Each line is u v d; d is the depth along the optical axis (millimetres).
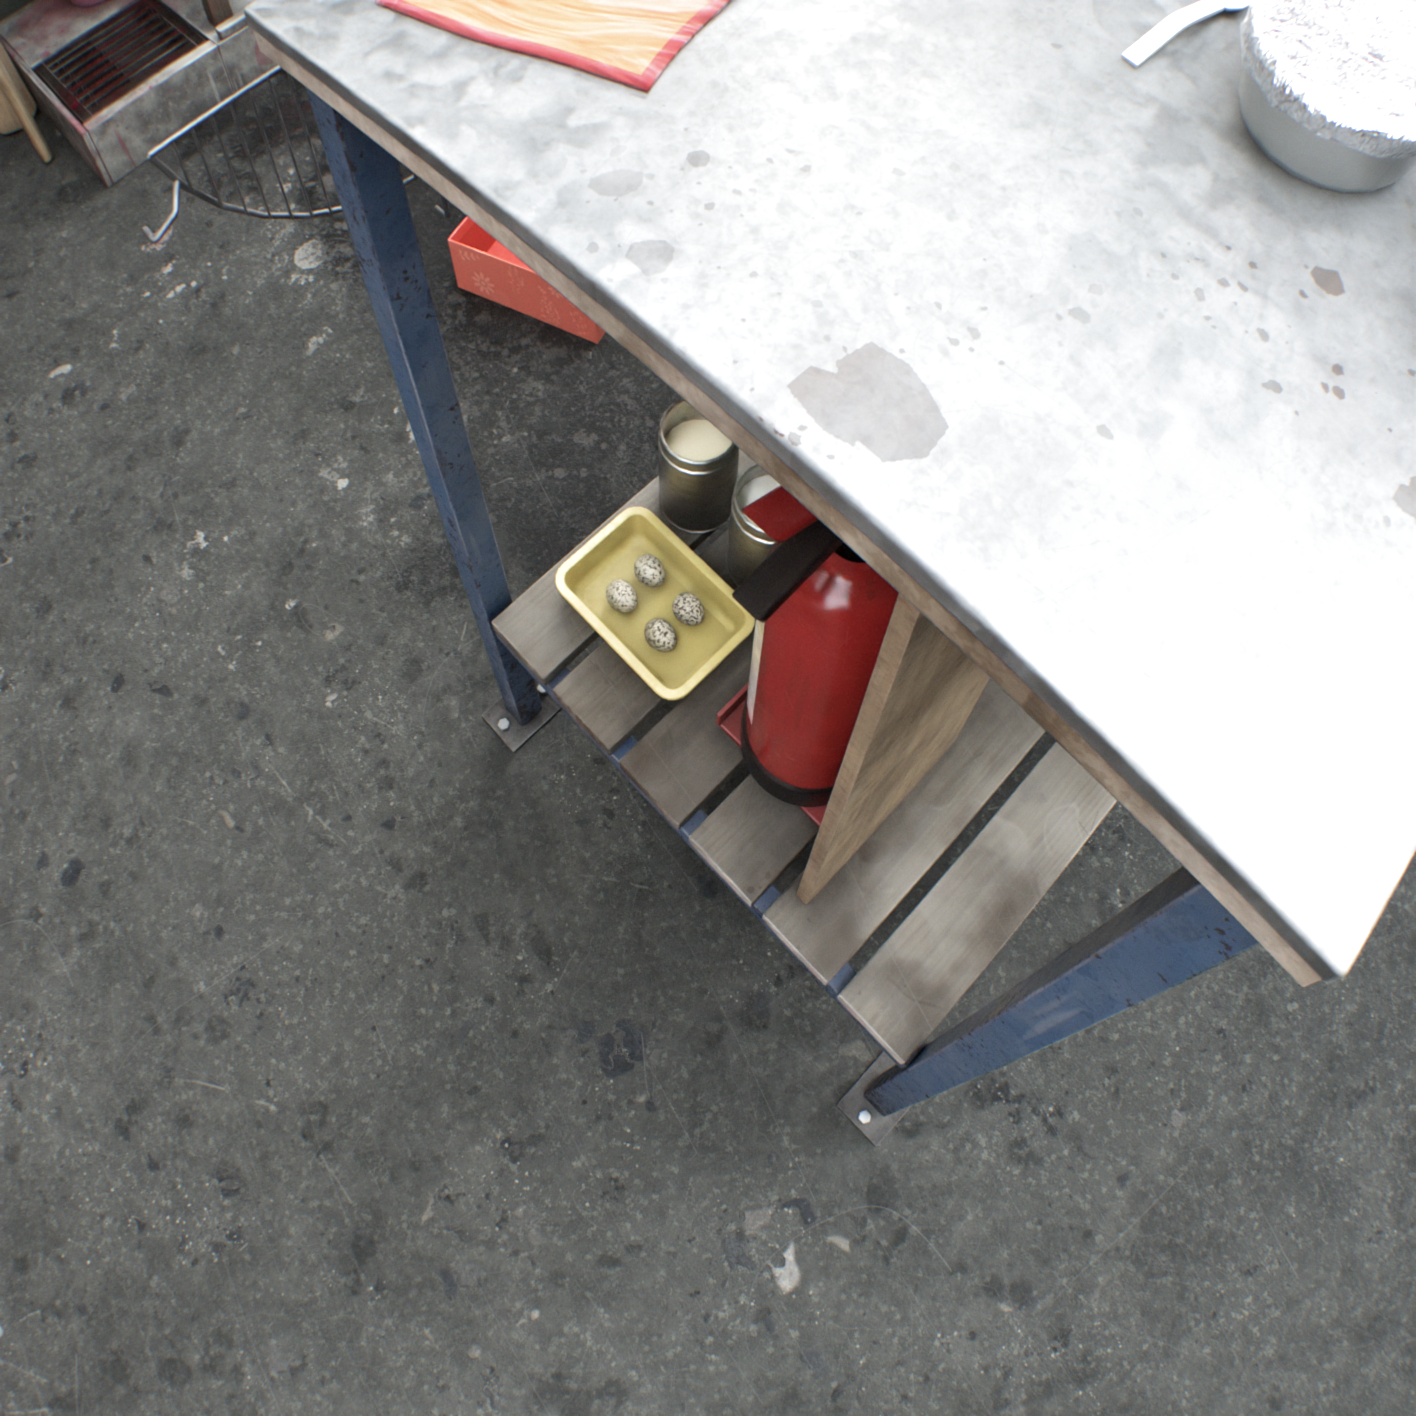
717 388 353
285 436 1321
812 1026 1050
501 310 1399
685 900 1098
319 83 441
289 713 1174
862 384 351
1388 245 391
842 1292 950
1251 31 382
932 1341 930
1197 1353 914
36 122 1611
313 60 427
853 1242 968
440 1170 991
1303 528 333
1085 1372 912
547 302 1351
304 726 1168
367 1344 923
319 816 1129
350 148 509
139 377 1366
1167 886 389
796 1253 965
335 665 1197
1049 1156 997
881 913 851
